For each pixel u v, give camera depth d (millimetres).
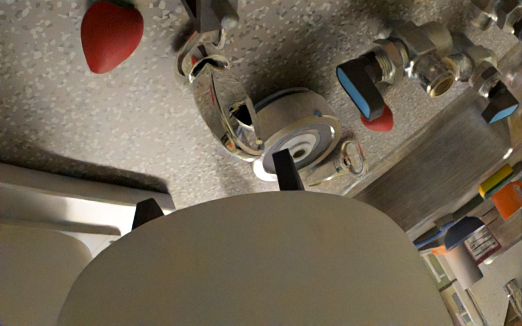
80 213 222
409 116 349
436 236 909
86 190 217
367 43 234
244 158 138
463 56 250
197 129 234
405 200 863
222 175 291
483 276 1483
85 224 234
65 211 214
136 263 55
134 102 194
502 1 186
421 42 204
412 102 328
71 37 147
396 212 872
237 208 60
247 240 53
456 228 1105
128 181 246
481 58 250
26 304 173
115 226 252
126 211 243
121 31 132
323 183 389
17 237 193
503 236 1309
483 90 251
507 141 702
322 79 246
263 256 50
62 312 60
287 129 211
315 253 51
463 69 247
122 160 227
